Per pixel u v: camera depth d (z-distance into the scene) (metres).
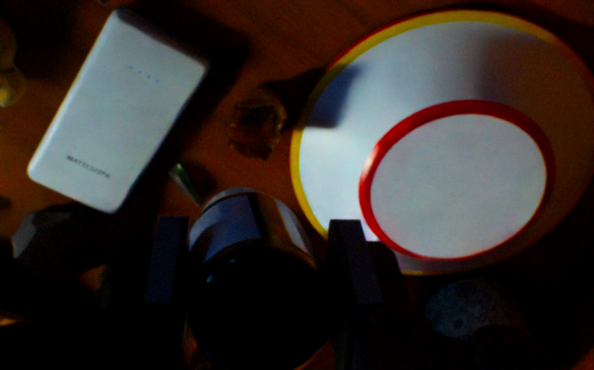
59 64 0.521
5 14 0.500
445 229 0.548
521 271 0.636
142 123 0.529
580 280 0.640
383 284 0.166
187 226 0.175
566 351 0.610
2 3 0.496
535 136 0.509
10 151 0.557
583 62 0.526
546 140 0.515
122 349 0.135
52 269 0.571
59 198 0.581
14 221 0.591
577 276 0.645
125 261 0.169
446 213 0.541
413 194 0.531
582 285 0.636
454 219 0.544
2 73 0.498
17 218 0.590
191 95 0.519
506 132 0.506
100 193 0.560
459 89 0.498
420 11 0.508
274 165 0.571
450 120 0.499
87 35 0.510
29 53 0.515
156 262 0.161
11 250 0.607
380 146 0.512
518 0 0.506
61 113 0.524
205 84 0.532
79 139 0.534
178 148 0.560
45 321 0.627
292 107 0.545
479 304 0.612
